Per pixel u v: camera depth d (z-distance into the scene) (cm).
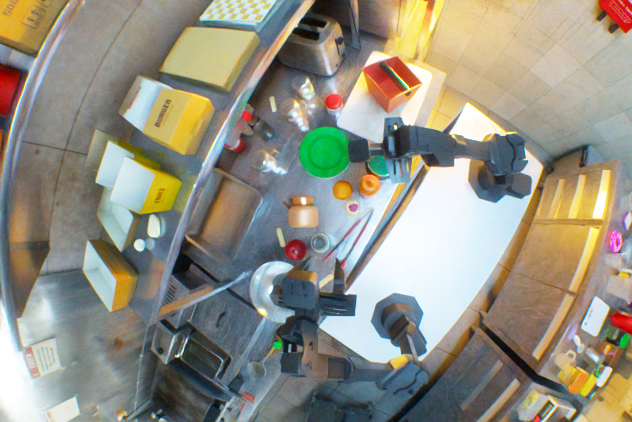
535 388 58.1
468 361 115.7
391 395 153.7
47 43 10.8
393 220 157.6
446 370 144.2
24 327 30.4
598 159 75.4
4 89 11.2
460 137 39.3
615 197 49.0
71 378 49.9
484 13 69.9
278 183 87.0
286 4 39.8
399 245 84.6
